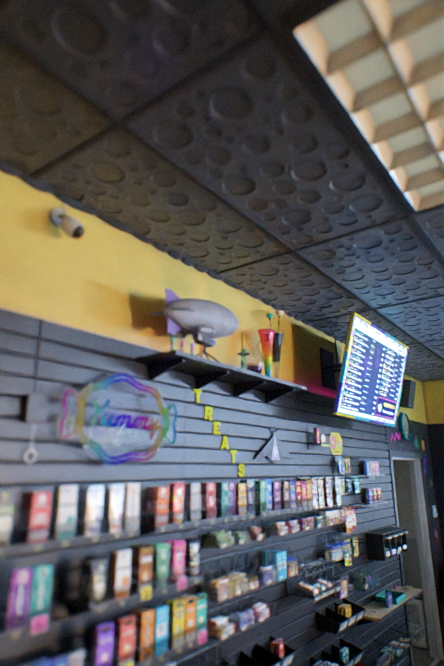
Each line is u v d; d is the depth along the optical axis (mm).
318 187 1998
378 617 3490
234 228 2343
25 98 1532
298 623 2985
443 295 3231
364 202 2119
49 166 1853
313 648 3077
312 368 3791
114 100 1536
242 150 1768
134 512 1871
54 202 2034
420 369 5662
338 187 2006
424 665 5039
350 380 3371
